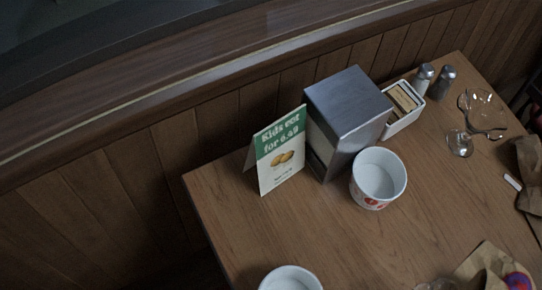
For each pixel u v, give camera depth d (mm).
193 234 1113
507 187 700
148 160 716
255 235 632
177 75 570
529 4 1128
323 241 632
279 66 688
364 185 680
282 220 648
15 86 512
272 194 672
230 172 690
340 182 690
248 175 688
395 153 727
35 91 540
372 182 684
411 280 601
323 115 577
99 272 988
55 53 548
